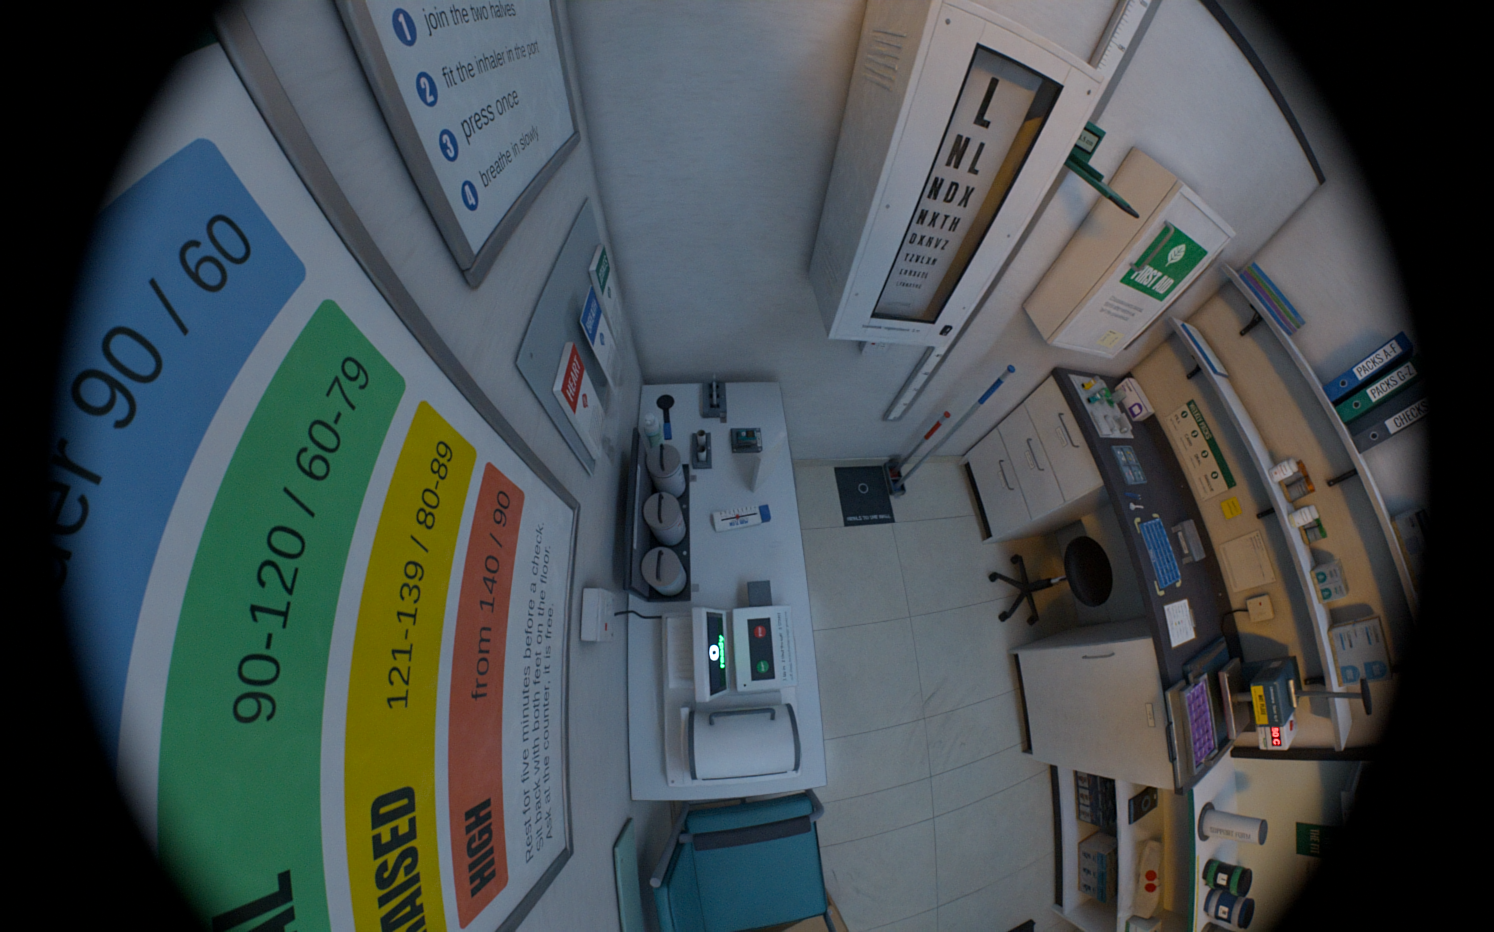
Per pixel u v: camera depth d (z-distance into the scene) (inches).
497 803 9.46
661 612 35.06
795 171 25.34
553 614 17.50
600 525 28.23
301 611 4.40
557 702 16.36
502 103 9.83
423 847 5.58
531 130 12.64
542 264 17.03
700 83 18.67
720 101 19.99
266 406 3.83
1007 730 53.78
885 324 29.15
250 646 3.10
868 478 76.40
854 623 63.15
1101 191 16.62
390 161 5.96
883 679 58.73
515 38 9.01
